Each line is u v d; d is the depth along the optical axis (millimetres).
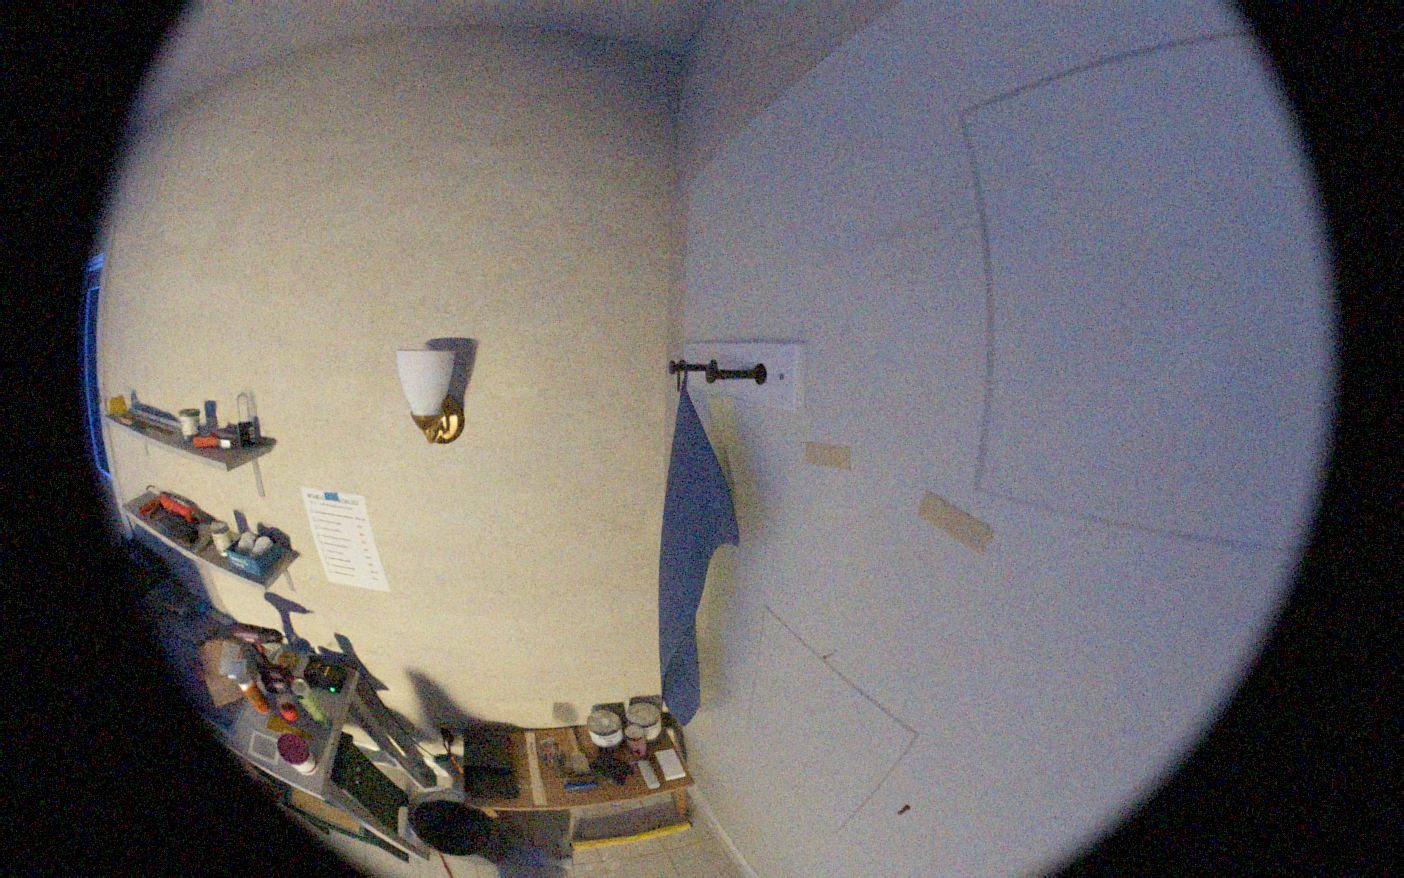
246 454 320
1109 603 92
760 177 503
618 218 823
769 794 337
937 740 158
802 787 278
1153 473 92
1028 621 142
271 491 405
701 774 624
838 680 294
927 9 210
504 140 695
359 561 520
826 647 325
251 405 393
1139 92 74
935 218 253
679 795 544
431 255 640
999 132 186
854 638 291
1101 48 86
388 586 549
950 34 199
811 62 380
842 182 352
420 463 627
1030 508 169
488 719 603
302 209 462
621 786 501
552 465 762
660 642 562
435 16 522
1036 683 112
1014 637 147
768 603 441
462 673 602
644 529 853
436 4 482
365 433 567
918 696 200
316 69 393
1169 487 79
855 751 232
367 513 551
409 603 571
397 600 555
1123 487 110
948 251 244
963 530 214
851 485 332
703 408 667
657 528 867
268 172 380
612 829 447
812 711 316
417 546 604
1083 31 92
